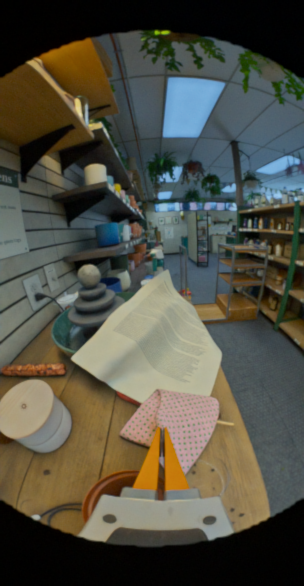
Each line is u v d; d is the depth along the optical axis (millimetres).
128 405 242
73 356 254
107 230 832
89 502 57
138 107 1028
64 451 148
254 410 762
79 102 527
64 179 636
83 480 109
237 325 1729
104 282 925
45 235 538
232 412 201
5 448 116
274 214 1704
